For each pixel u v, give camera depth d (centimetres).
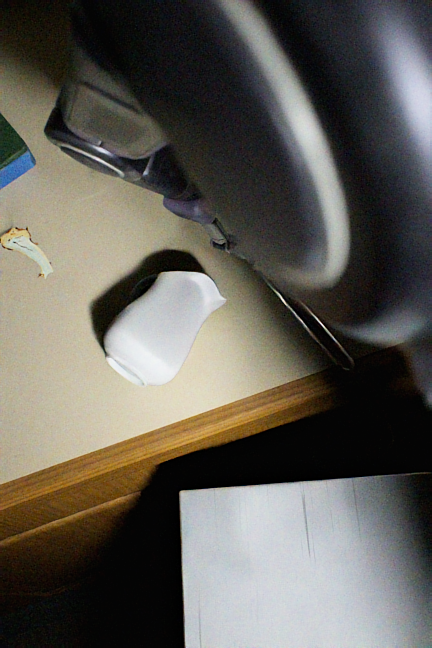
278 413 55.6
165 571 136.4
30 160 66.8
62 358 58.6
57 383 57.7
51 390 57.5
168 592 134.7
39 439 55.8
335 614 49.3
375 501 52.2
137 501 74.8
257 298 58.8
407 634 48.2
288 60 6.2
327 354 54.9
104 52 16.1
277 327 57.4
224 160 8.6
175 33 7.5
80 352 58.7
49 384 57.7
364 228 6.9
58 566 100.7
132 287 60.7
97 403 56.5
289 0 5.6
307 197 7.3
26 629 135.0
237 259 60.6
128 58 10.1
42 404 57.1
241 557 51.7
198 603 50.7
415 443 105.5
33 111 71.1
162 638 131.3
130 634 132.3
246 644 49.2
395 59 5.4
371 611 49.1
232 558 51.7
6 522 64.8
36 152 68.7
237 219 9.9
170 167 38.1
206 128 8.5
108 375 57.4
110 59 16.1
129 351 50.9
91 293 61.0
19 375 58.5
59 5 77.5
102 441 55.0
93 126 27.7
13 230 64.3
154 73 9.1
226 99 7.4
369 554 50.7
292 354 56.2
